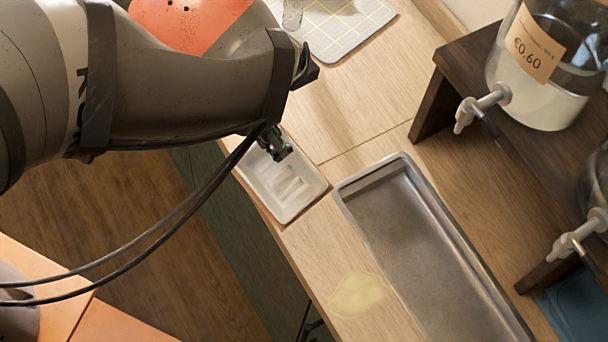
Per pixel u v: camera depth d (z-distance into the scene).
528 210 1.032
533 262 0.984
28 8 0.412
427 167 1.070
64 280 1.033
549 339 0.917
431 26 1.232
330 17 1.229
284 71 0.555
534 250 0.995
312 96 1.137
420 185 1.066
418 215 1.060
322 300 0.950
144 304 1.843
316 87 1.147
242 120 0.563
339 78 1.159
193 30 0.544
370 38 1.209
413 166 1.069
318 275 0.971
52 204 1.996
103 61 0.432
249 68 0.529
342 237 1.003
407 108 1.130
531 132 0.815
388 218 1.056
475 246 0.998
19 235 1.937
